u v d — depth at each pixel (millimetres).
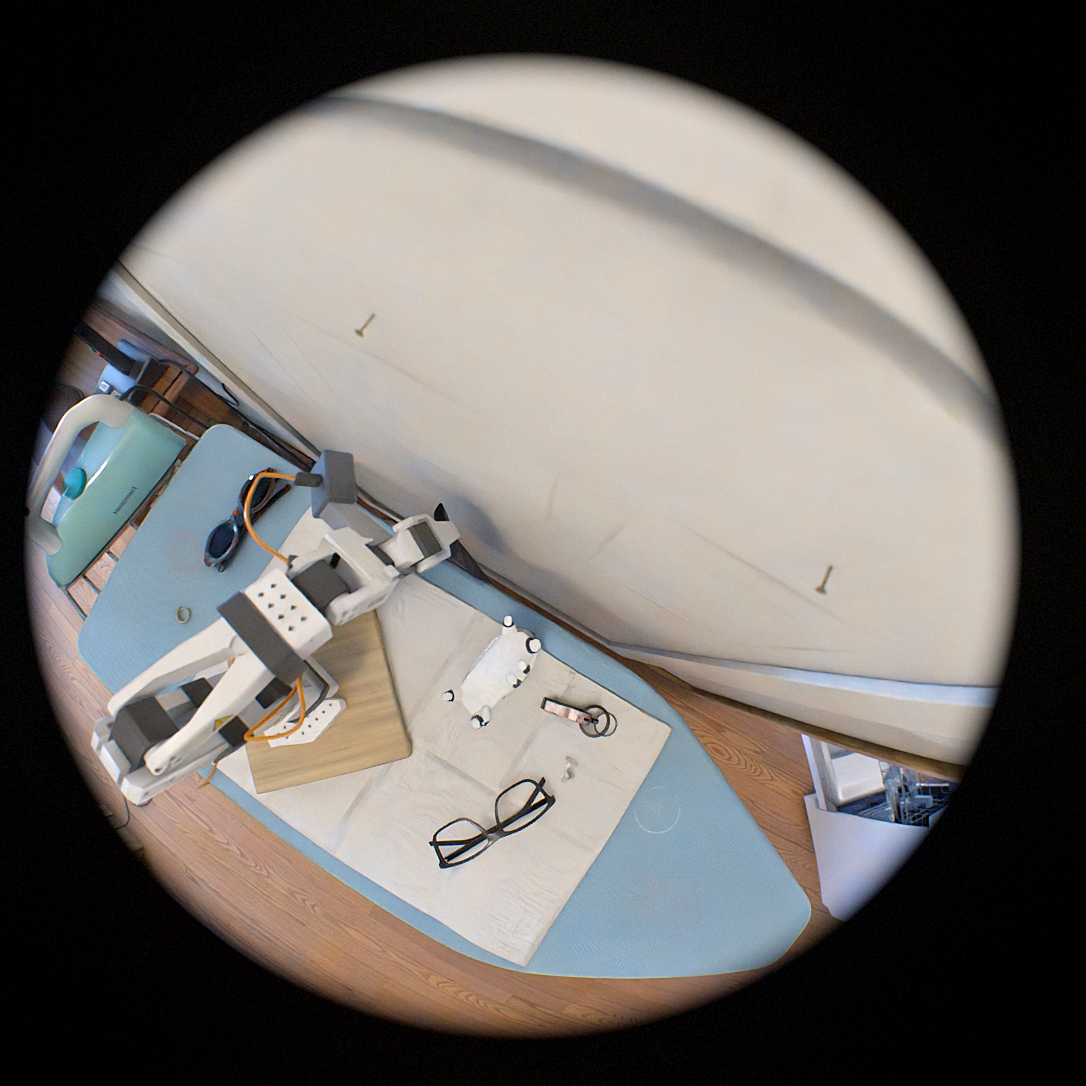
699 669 597
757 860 437
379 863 434
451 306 160
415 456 427
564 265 114
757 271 85
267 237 179
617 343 131
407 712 467
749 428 132
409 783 452
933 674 205
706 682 965
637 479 208
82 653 477
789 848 1206
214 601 492
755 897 428
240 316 313
